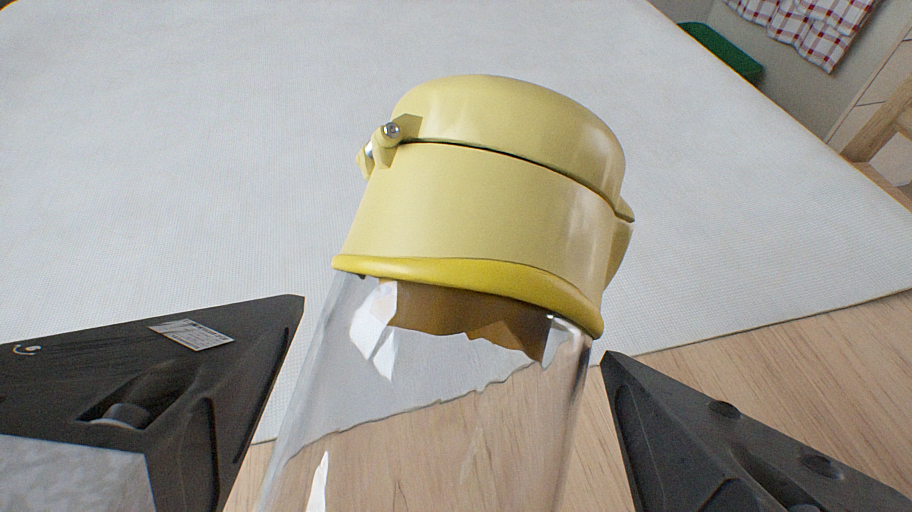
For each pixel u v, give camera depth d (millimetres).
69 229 352
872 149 867
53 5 572
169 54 530
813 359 288
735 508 70
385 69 511
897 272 322
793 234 352
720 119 443
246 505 234
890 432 259
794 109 1230
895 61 1026
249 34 564
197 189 382
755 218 364
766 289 321
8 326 297
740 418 93
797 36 1156
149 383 65
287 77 499
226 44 547
